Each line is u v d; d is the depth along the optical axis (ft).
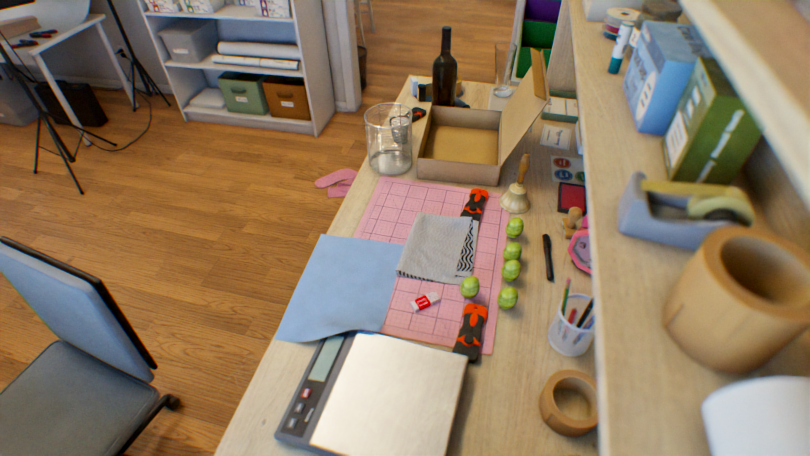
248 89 9.358
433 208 3.688
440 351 2.591
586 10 3.335
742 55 0.758
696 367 1.269
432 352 2.587
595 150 2.066
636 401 1.201
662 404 1.192
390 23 14.623
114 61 9.886
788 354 1.287
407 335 2.830
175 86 9.699
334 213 7.947
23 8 9.289
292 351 2.761
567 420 2.276
